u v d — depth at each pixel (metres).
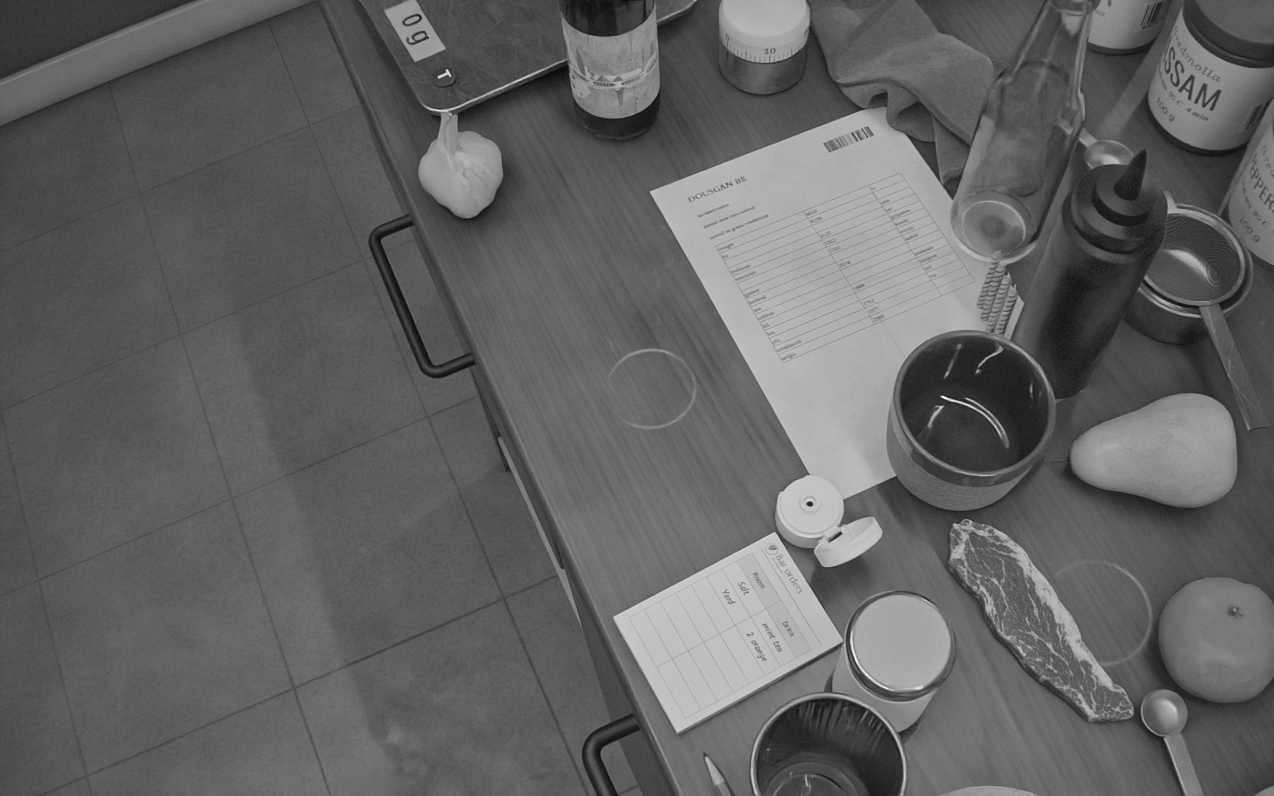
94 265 1.985
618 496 0.758
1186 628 0.660
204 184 2.045
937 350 0.722
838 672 0.636
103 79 2.153
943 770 0.675
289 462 1.809
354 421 1.833
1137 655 0.697
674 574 0.734
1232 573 0.715
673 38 0.918
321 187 2.028
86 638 1.703
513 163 0.873
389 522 1.759
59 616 1.719
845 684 0.623
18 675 1.683
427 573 1.723
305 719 1.639
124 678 1.675
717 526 0.746
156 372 1.888
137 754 1.627
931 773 0.675
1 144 2.116
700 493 0.756
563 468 0.768
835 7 0.905
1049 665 0.687
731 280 0.820
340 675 1.664
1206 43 0.772
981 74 0.854
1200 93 0.804
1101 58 0.892
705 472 0.762
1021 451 0.740
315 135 2.078
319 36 2.180
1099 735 0.679
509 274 0.832
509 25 0.908
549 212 0.853
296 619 1.702
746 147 0.869
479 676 1.655
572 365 0.799
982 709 0.689
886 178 0.851
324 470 1.800
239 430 1.836
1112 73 0.886
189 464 1.815
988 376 0.744
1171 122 0.842
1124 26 0.865
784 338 0.799
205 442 1.830
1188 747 0.672
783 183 0.853
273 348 1.896
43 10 1.996
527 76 0.885
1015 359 0.714
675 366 0.795
